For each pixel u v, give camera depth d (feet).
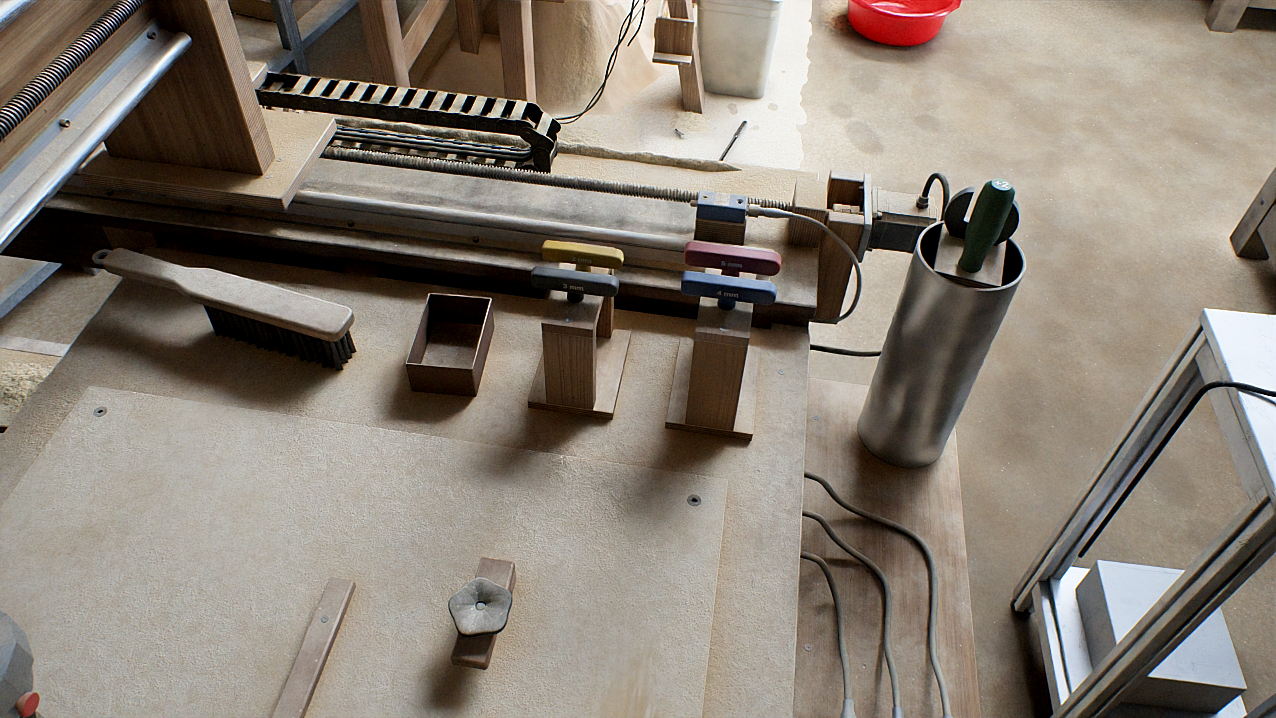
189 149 3.454
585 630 2.638
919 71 10.207
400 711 2.471
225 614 2.639
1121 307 7.828
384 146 4.092
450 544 2.808
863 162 9.074
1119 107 9.845
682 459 3.115
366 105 3.902
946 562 3.344
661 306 3.724
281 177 3.497
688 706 2.502
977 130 9.490
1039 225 8.513
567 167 4.091
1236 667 4.867
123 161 3.534
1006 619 5.908
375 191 3.787
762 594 2.794
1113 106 9.854
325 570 2.739
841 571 3.308
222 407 3.129
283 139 3.655
